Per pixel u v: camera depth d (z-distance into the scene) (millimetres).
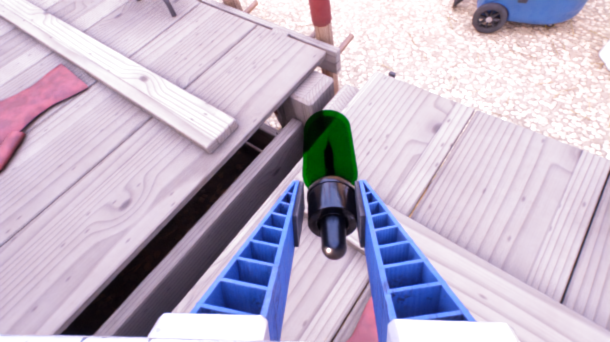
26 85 595
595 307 309
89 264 395
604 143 1393
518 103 1554
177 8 669
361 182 148
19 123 529
